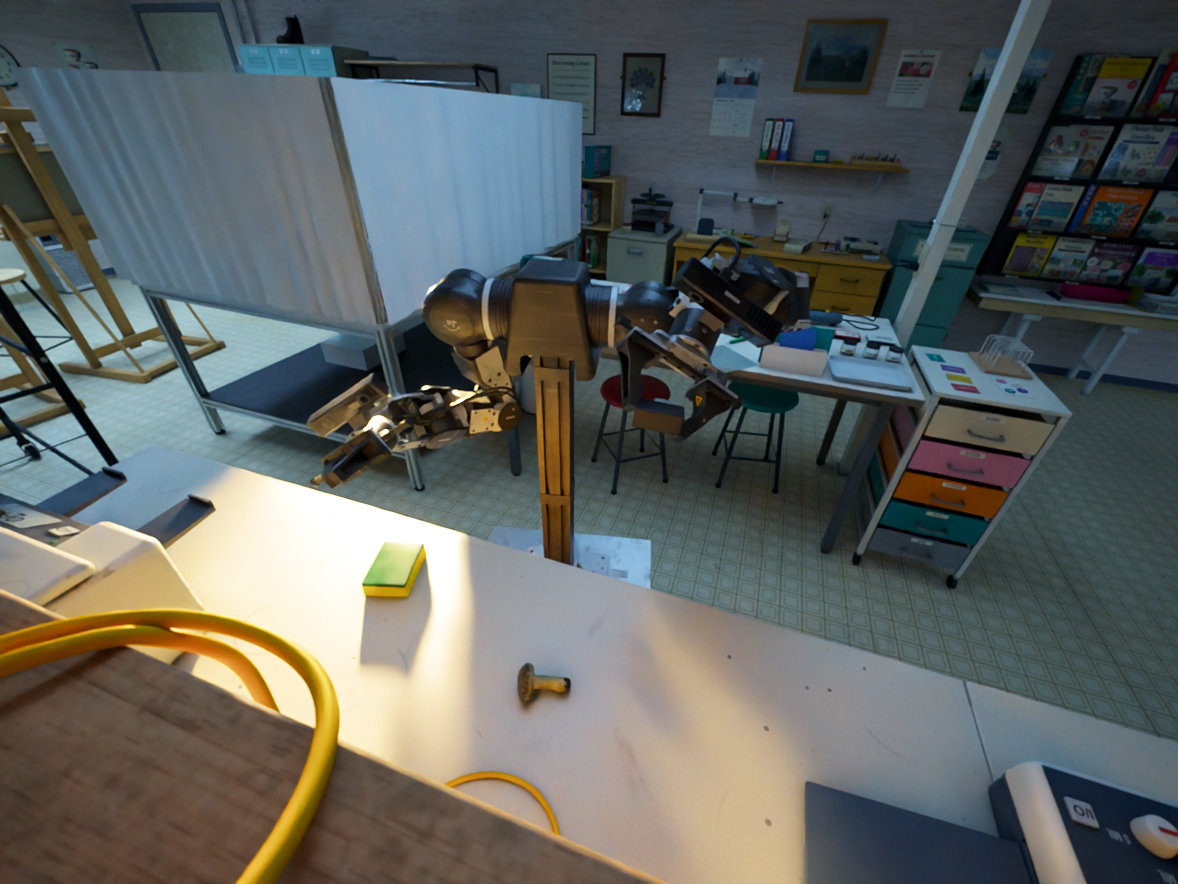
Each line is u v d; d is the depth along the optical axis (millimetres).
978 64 2809
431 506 2105
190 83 1440
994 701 553
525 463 2390
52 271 4017
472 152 1952
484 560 698
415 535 733
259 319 3825
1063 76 2741
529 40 3470
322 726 106
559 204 2809
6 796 97
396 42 3758
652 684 554
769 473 2400
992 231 3209
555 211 2757
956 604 1777
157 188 1693
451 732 503
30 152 2525
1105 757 508
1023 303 3089
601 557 1264
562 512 1005
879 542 1827
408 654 573
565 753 491
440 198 1838
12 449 2323
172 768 103
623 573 1233
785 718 528
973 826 453
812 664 583
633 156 3653
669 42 3223
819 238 3549
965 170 1654
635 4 3174
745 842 436
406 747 490
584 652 584
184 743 107
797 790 472
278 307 1805
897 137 3110
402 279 1732
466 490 2203
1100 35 2618
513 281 705
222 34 4156
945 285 3079
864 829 434
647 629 614
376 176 1528
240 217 1648
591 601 646
